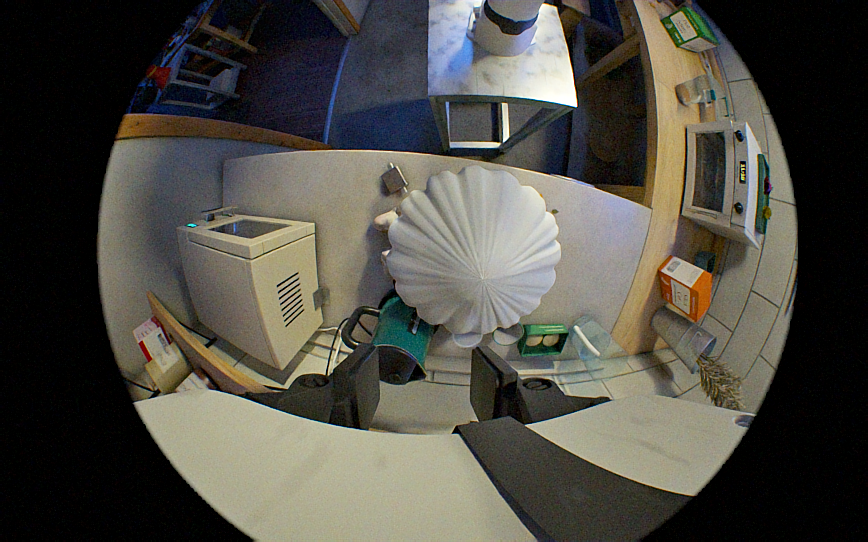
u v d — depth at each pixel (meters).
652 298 0.584
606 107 1.025
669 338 0.487
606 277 0.564
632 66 0.883
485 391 0.070
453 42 0.395
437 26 0.378
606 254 0.543
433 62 0.415
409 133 1.281
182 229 0.295
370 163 0.497
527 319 0.606
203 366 0.195
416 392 0.512
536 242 0.319
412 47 1.090
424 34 1.053
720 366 0.223
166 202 0.273
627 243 0.531
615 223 0.517
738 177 0.203
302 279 0.495
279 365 0.382
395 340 0.405
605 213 0.511
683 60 0.285
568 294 0.581
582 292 0.579
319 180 0.509
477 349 0.094
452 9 0.356
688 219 0.492
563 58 0.389
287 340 0.424
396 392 0.500
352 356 0.070
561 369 0.611
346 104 1.217
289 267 0.435
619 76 0.876
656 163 0.455
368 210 0.530
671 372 0.504
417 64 1.134
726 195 0.265
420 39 1.068
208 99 0.881
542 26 0.359
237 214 0.521
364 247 0.558
